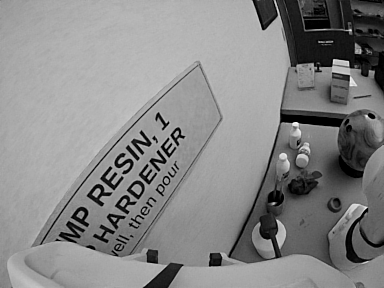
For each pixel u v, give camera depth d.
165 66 0.184
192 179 0.249
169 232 0.220
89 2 0.095
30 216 0.080
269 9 0.612
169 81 0.193
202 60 0.237
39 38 0.072
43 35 0.074
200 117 0.242
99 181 0.134
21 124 0.076
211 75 0.260
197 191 0.263
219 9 0.261
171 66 0.191
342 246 0.228
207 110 0.254
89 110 0.124
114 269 0.067
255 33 0.431
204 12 0.227
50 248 0.058
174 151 0.208
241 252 0.424
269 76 0.566
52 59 0.088
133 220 0.166
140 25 0.146
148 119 0.172
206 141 0.260
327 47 1.501
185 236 0.252
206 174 0.278
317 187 0.449
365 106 0.475
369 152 0.272
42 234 0.084
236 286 0.061
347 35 1.178
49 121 0.096
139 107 0.165
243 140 0.392
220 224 0.354
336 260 0.238
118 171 0.149
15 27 0.050
